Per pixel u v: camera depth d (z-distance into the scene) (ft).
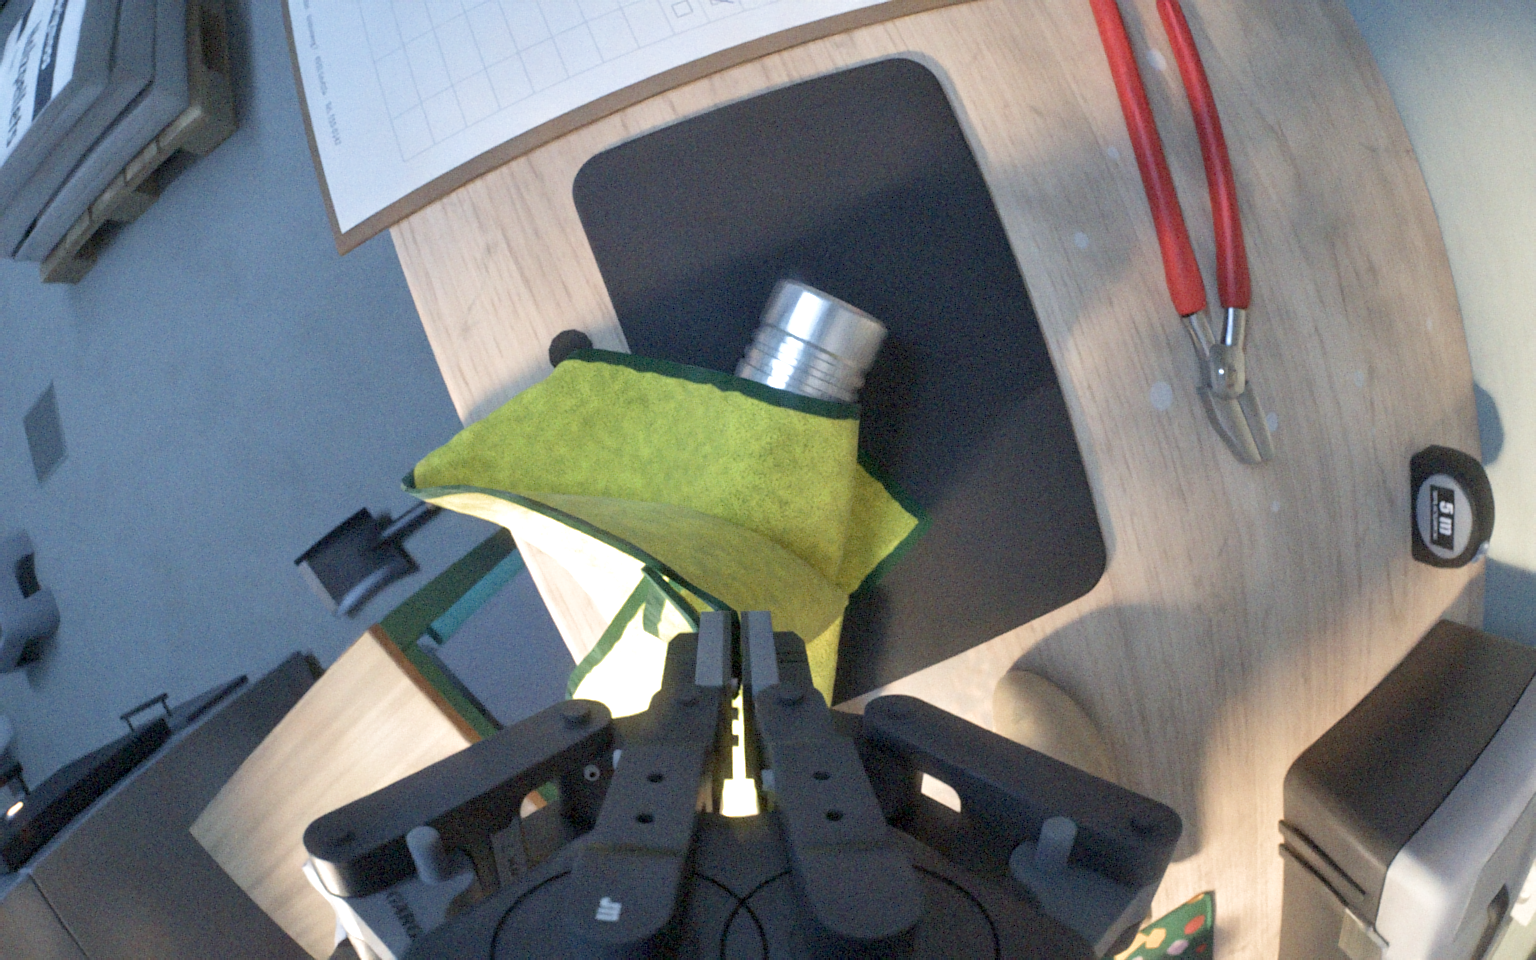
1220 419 0.967
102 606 3.710
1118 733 1.080
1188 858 1.144
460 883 0.279
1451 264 1.019
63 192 2.466
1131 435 1.006
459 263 0.911
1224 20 0.913
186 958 1.707
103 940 1.288
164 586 3.736
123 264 3.385
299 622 3.841
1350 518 1.063
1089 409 0.996
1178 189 0.956
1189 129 0.942
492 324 0.927
